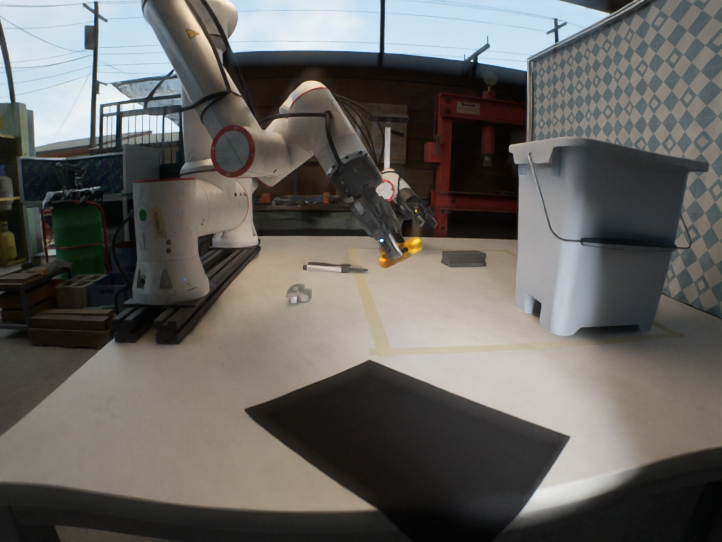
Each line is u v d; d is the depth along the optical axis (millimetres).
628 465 325
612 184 578
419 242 605
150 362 535
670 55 844
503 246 1636
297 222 2764
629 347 609
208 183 741
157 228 629
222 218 769
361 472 344
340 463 356
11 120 4347
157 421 398
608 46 1090
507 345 632
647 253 623
